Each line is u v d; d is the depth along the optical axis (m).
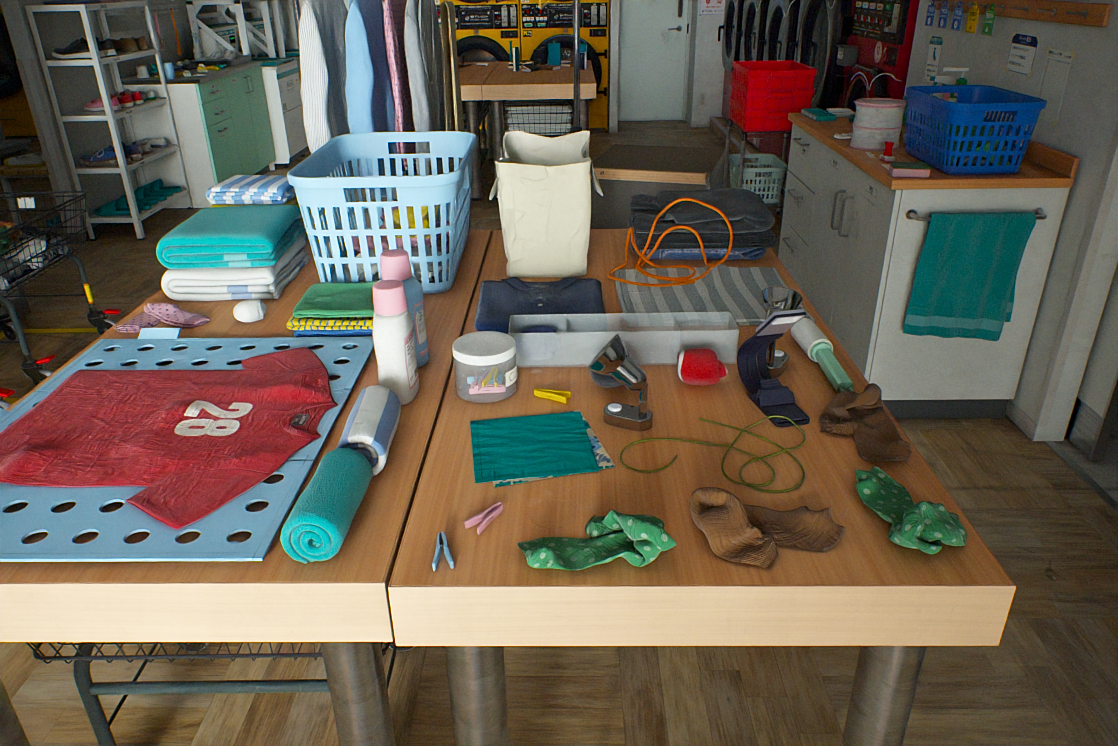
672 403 1.376
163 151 5.256
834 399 1.321
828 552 1.019
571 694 1.802
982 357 2.753
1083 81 2.441
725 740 1.688
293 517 0.988
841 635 0.998
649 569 0.996
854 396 1.299
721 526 1.018
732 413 1.342
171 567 1.014
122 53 4.886
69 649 1.948
